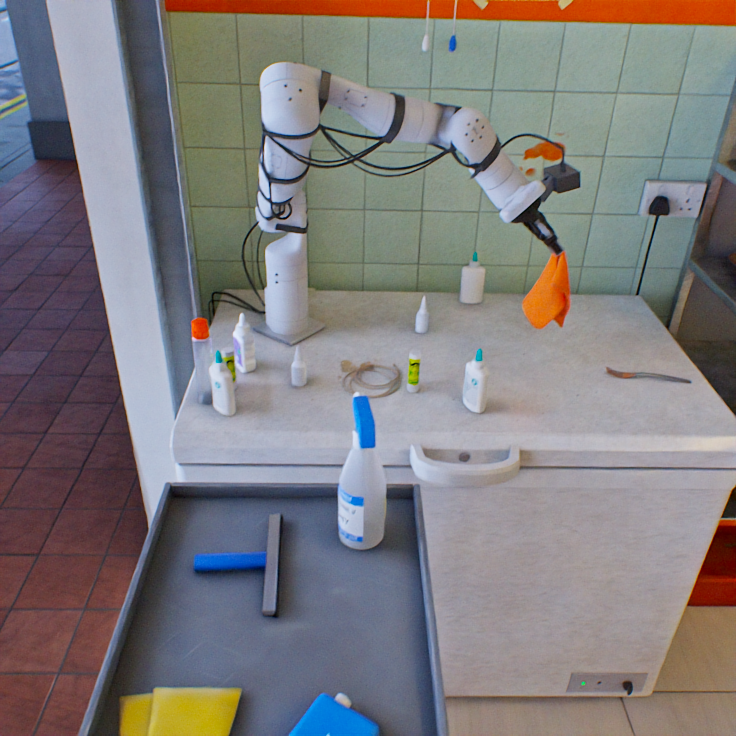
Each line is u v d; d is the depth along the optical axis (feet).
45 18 17.257
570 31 5.301
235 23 5.234
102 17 4.391
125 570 7.021
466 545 4.884
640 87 5.521
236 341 4.900
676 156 5.814
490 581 5.083
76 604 6.656
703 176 5.908
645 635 5.436
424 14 5.236
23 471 8.252
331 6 5.197
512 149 5.760
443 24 5.260
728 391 5.970
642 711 5.882
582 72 5.455
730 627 6.627
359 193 5.932
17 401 9.441
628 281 6.412
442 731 2.828
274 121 3.565
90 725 2.820
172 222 5.272
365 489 3.534
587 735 5.695
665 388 4.953
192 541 3.787
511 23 5.265
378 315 5.783
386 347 5.342
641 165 5.849
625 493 4.653
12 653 6.197
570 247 6.225
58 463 8.380
